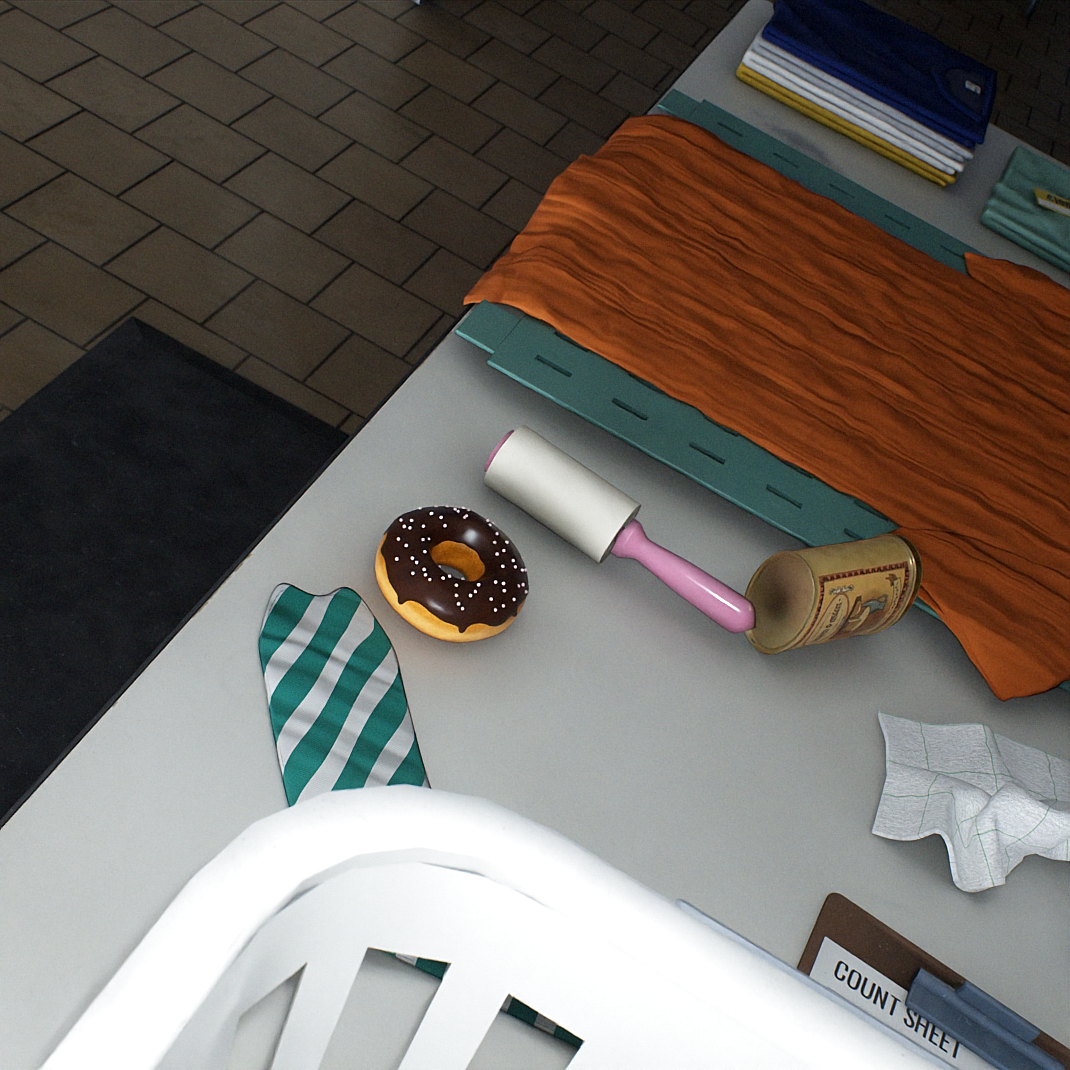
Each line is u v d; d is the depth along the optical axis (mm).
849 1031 491
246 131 3014
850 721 1033
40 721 1843
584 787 900
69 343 2368
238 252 2711
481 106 3477
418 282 2860
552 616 996
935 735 1048
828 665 1068
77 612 1983
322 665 885
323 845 466
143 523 2140
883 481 1210
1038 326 1531
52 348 2345
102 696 1903
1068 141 4850
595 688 963
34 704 1857
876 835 964
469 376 1153
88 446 2207
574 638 989
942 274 1532
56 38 2995
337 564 955
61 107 2828
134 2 3215
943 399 1339
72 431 2217
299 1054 529
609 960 497
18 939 702
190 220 2725
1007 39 5391
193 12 3281
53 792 764
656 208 1401
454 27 3725
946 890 952
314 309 2674
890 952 894
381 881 490
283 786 819
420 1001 757
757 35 1752
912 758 1024
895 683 1081
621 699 965
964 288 1536
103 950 714
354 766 841
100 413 2266
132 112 2907
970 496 1241
